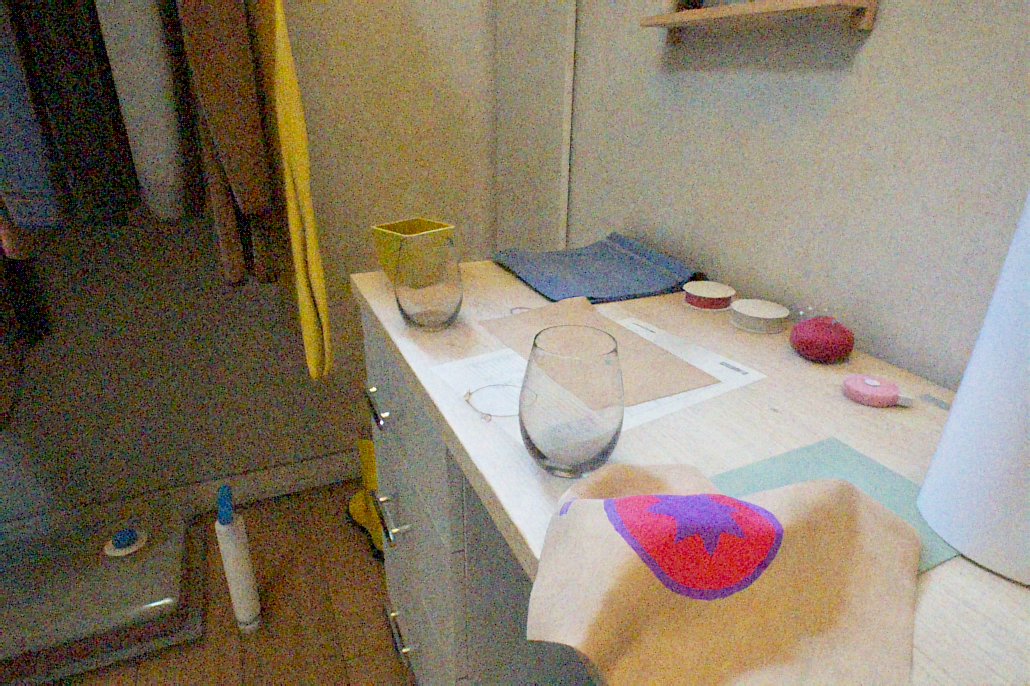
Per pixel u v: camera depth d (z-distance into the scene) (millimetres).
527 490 465
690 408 589
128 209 876
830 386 639
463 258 1654
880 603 365
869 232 699
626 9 1042
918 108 630
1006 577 389
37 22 752
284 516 1591
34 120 781
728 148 877
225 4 811
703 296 837
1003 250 578
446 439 570
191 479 1558
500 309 833
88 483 1457
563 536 365
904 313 675
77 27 763
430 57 1435
